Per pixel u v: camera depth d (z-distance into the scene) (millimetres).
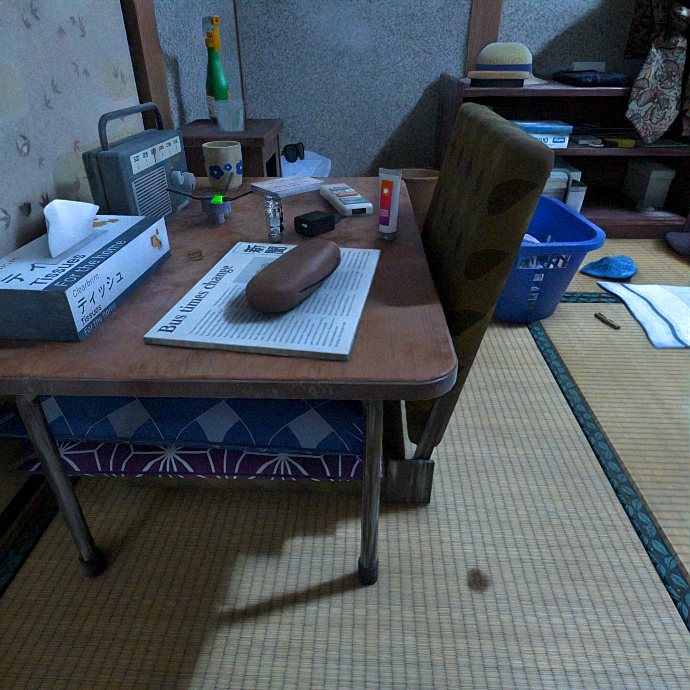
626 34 1783
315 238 757
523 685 542
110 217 667
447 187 786
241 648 577
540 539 698
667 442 862
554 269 1126
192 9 1387
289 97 1940
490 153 586
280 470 683
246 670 557
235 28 1822
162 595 632
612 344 1135
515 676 549
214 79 1228
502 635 587
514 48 1617
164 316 531
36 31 761
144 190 737
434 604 620
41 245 579
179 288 609
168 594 633
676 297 1324
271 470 683
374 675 551
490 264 572
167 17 1219
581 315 1253
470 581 645
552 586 639
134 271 600
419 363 466
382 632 591
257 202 923
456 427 899
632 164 1850
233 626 598
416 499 742
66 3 834
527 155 512
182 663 563
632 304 1287
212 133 1148
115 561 674
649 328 1182
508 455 838
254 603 622
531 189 528
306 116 1971
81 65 881
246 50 1867
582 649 573
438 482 788
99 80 940
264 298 509
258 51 1866
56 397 691
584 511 739
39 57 769
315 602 623
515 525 718
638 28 1691
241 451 691
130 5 1031
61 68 824
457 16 1781
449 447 855
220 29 1646
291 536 705
